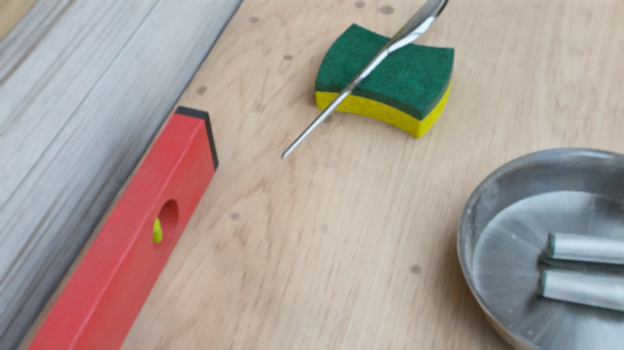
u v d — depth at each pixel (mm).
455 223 506
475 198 468
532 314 448
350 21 637
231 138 561
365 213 514
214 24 627
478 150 544
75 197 492
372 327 461
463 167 535
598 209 493
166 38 556
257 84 595
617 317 445
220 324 466
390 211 514
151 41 536
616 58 596
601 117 559
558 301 453
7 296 448
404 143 551
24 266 457
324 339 457
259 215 516
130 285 452
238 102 584
